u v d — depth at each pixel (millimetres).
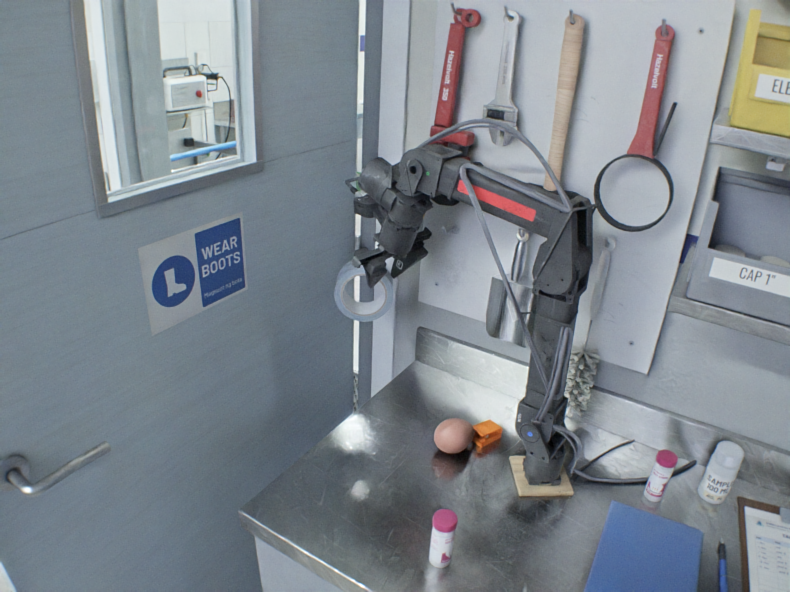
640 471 952
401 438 1014
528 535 825
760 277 614
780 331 621
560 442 893
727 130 580
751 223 796
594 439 1027
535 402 858
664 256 868
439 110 949
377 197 901
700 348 916
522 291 1013
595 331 978
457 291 1106
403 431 1031
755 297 627
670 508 873
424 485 912
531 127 910
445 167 812
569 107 833
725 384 912
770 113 551
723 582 731
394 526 834
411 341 1255
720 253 631
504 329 1053
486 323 1033
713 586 736
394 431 1030
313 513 849
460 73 941
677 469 946
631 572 756
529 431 865
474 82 933
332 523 833
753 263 614
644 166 836
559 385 840
